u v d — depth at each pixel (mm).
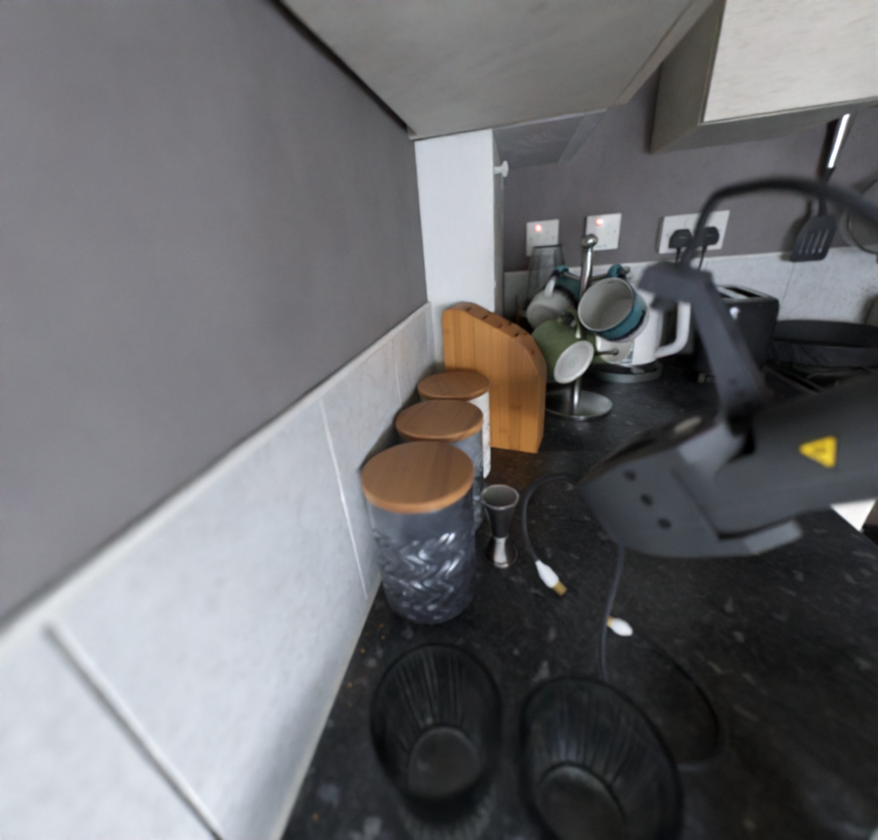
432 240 673
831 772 266
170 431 187
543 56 353
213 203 211
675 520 262
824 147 866
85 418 150
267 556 251
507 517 431
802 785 262
